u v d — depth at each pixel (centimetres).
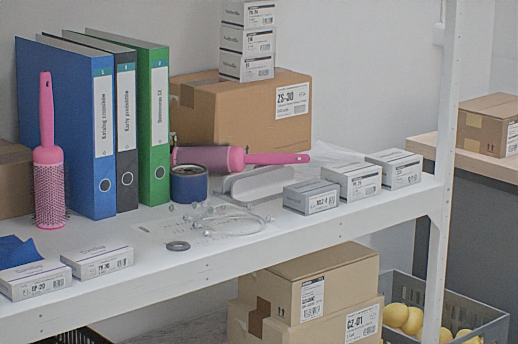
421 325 283.4
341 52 285.7
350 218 210.4
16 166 199.7
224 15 237.9
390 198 218.6
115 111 199.9
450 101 224.0
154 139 206.6
